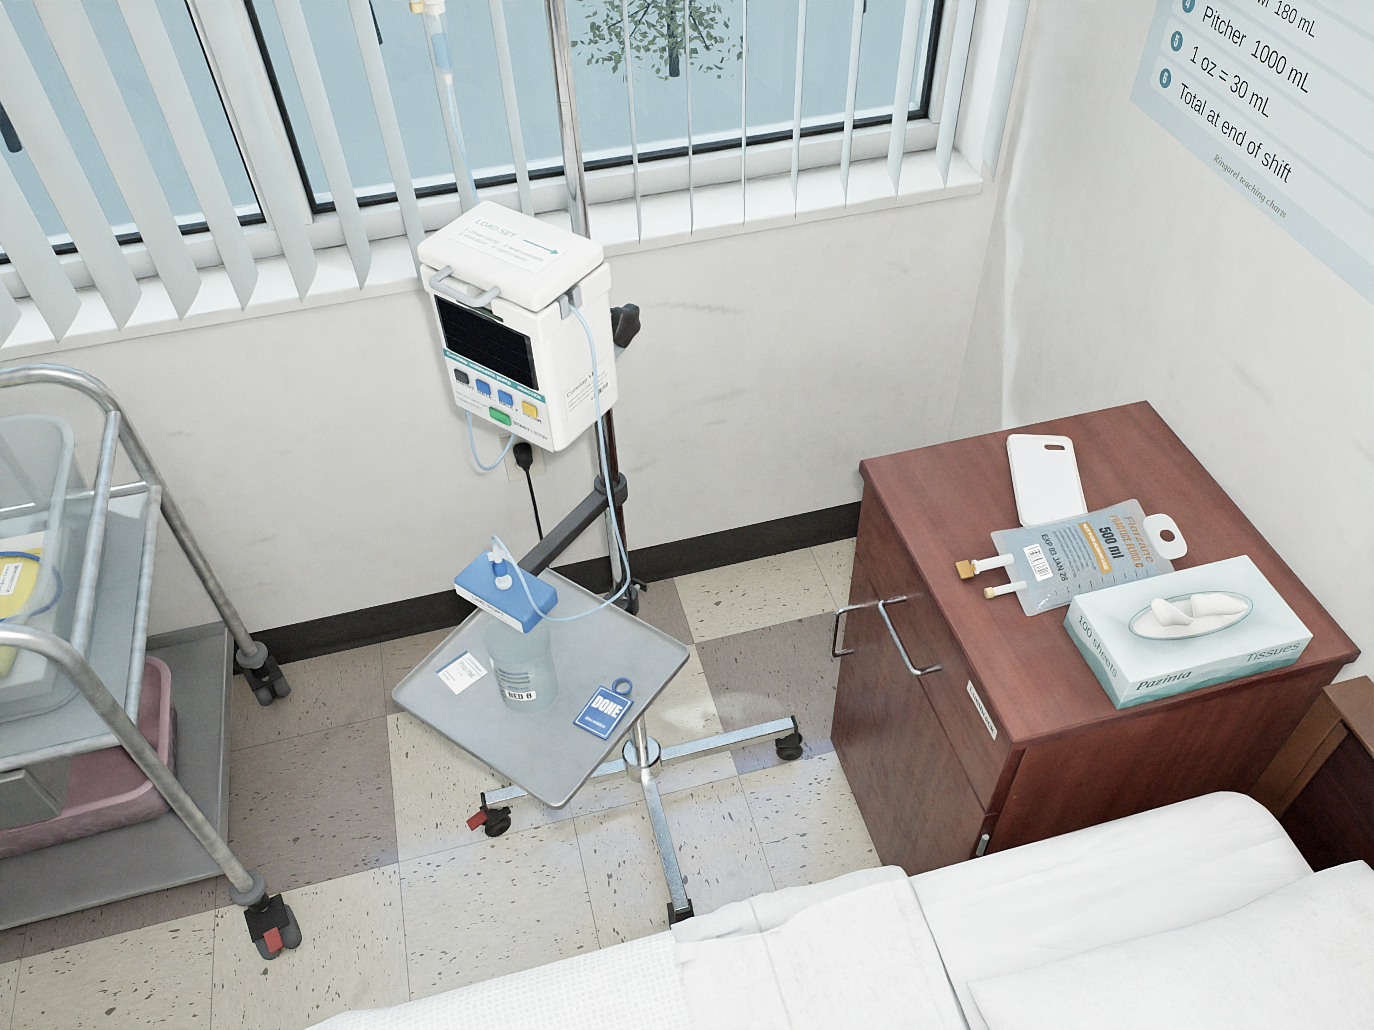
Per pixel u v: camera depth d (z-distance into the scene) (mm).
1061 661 1172
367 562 2001
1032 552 1242
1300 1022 875
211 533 1852
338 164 1395
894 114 1594
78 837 1610
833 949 1028
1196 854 1102
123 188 1305
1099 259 1530
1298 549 1259
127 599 1473
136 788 1554
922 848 1502
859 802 1786
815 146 1736
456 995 1024
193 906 1791
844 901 1064
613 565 1453
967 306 1937
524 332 983
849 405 2039
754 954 1026
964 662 1188
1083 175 1525
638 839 1853
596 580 2205
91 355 1555
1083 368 1631
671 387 1890
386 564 2018
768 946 1029
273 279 1586
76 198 1333
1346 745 1082
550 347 992
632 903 1776
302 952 1734
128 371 1589
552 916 1764
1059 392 1714
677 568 2246
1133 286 1465
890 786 1591
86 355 1553
